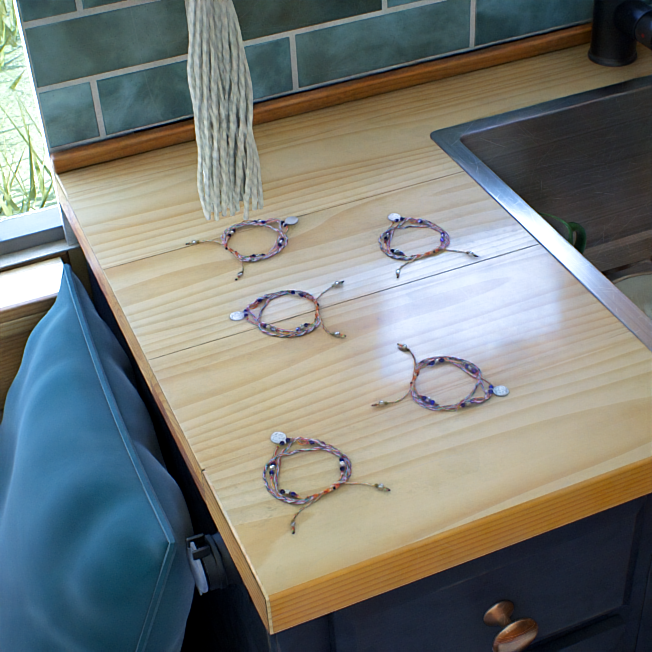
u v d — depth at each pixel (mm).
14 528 1094
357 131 1313
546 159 1356
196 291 1098
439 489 890
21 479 1103
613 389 966
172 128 1298
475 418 948
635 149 1402
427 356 1010
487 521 867
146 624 993
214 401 979
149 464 1047
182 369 1012
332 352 1020
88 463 1041
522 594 973
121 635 1000
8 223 1370
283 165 1264
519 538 894
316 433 944
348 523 868
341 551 848
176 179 1253
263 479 907
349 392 979
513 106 1339
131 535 972
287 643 921
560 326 1032
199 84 981
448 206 1187
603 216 1441
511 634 942
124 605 980
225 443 940
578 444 919
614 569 1007
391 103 1359
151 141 1292
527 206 1177
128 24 1226
